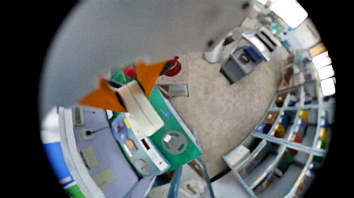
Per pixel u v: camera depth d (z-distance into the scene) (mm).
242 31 1500
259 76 1269
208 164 1108
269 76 1254
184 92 1148
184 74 659
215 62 1337
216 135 1179
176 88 1057
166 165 385
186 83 646
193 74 1337
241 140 1130
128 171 362
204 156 1138
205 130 1202
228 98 1248
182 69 667
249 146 1008
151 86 75
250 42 455
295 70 940
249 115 1182
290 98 673
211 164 1104
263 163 600
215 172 1069
